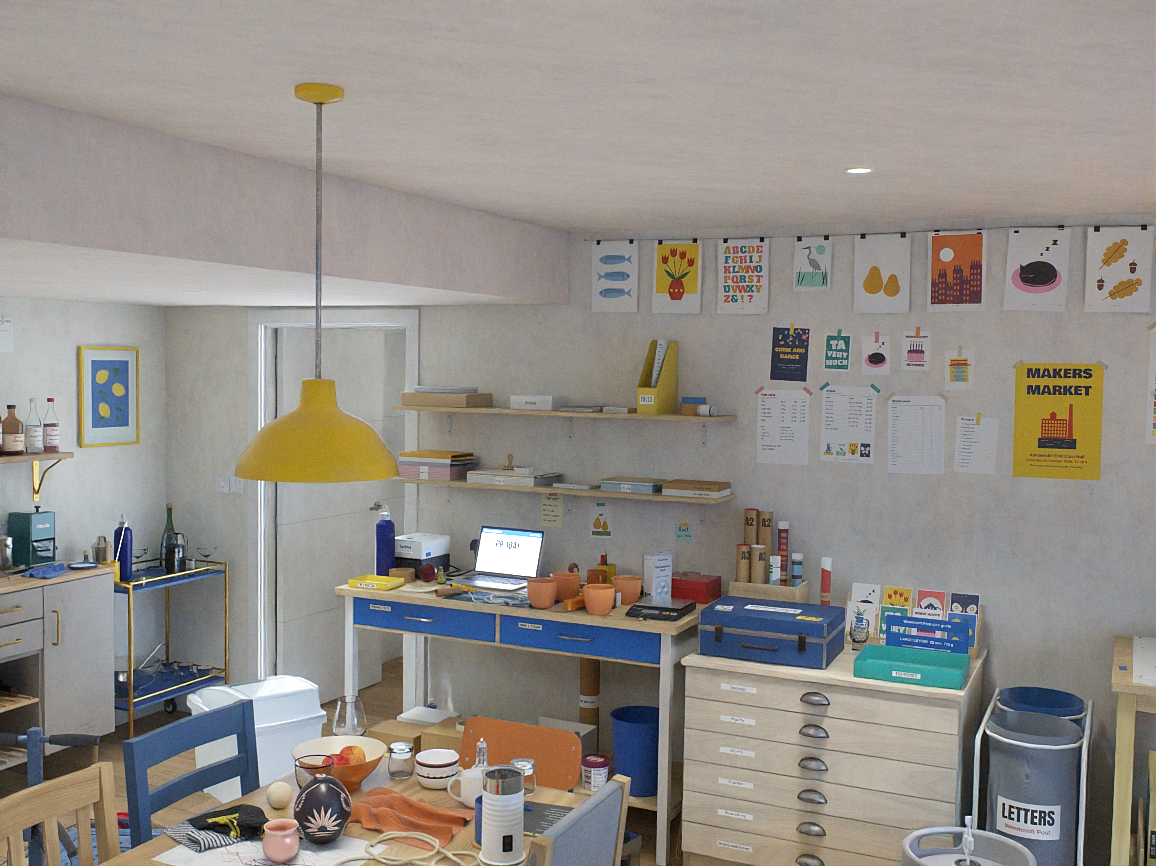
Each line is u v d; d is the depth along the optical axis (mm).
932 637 4236
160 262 3175
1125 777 3637
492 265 4506
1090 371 4257
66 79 2403
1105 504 4257
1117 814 3651
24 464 5359
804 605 4388
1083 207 4039
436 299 4885
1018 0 1785
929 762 3868
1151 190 3635
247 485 5920
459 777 2895
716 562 4892
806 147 3015
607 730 5139
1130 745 3626
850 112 2591
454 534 5421
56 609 5013
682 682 4981
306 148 3151
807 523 4722
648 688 5048
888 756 3923
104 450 5774
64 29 2033
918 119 2652
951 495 4482
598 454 5096
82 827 2638
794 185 3655
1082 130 2743
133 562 5887
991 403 4406
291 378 5977
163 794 2827
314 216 3523
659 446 4975
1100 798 4310
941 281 4448
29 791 2511
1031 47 2044
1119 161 3141
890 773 3923
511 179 3629
